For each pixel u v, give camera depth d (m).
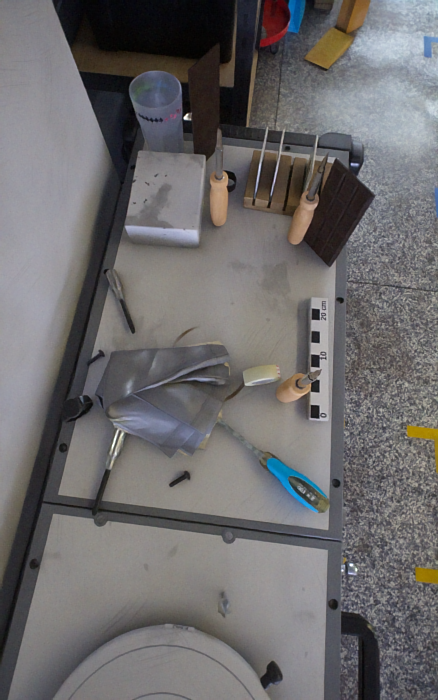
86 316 0.604
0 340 0.384
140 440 0.472
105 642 0.403
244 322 0.526
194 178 0.544
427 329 1.237
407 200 1.404
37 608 0.412
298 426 0.481
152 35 0.733
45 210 0.440
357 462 1.097
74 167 0.500
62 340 0.528
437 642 0.959
